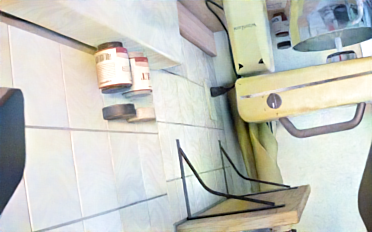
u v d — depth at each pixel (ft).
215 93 4.515
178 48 2.968
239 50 3.481
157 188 2.858
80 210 1.966
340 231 7.272
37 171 1.726
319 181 7.417
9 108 0.320
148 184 2.735
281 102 3.307
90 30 2.031
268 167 5.149
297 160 7.533
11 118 0.326
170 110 3.370
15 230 1.534
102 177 2.211
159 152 3.006
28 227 1.606
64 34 2.022
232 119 5.604
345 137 7.352
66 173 1.918
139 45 2.407
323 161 7.421
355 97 3.186
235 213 3.217
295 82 3.314
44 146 1.802
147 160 2.789
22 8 1.638
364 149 7.259
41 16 1.754
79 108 2.125
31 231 1.626
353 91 3.184
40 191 1.720
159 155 2.996
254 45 3.447
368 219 0.340
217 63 5.359
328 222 7.334
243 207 3.564
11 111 0.324
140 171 2.658
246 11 3.479
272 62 3.582
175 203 3.115
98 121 2.282
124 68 2.181
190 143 3.694
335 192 7.337
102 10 1.968
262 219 2.914
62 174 1.888
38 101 1.817
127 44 2.352
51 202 1.774
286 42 4.574
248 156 5.478
